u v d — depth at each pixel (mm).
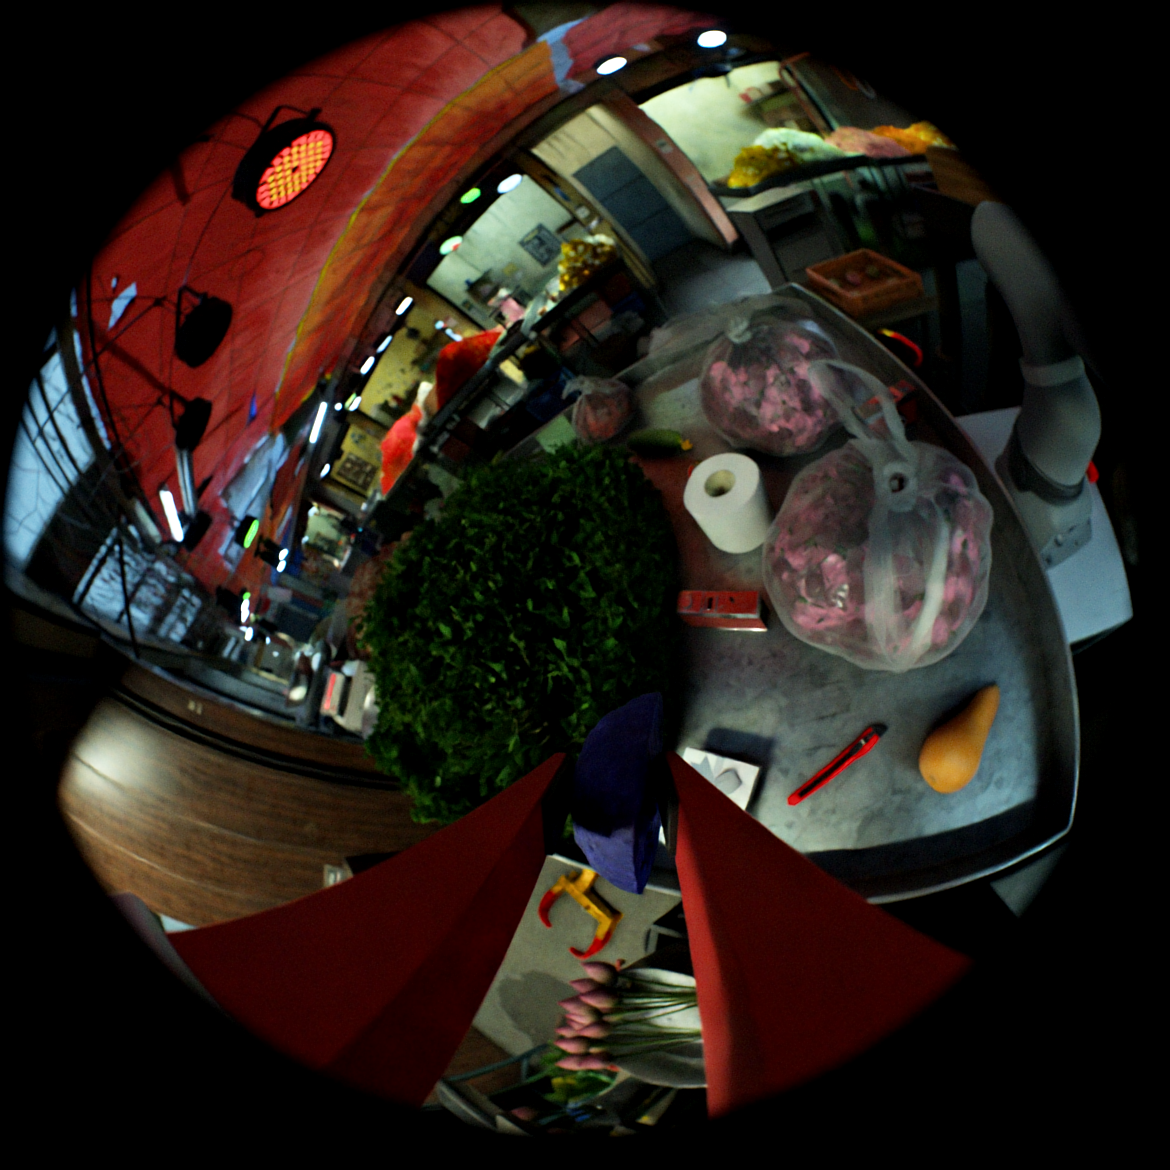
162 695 675
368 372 4344
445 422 3367
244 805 820
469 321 3684
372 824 1293
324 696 1258
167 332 452
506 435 3779
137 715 515
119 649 533
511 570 442
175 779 572
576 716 335
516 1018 703
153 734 562
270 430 2629
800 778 257
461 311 3554
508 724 327
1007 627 139
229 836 668
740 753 318
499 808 54
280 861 810
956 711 162
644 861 66
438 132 766
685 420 655
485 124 982
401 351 6011
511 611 441
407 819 1453
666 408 723
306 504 7172
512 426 3597
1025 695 96
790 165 782
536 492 514
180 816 496
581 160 2426
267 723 1093
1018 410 150
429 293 3210
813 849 203
